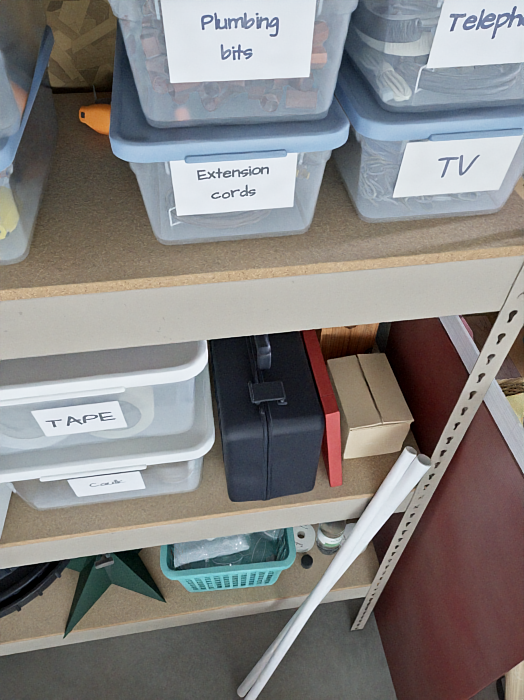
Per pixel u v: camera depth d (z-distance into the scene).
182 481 0.895
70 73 0.812
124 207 0.597
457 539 0.918
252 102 0.501
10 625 1.253
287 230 0.561
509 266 0.573
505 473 0.723
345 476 0.965
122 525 0.899
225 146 0.450
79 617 1.254
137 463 0.779
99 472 0.774
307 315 0.583
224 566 1.140
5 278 0.511
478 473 0.803
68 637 1.274
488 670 0.868
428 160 0.519
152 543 0.960
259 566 1.141
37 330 0.542
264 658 1.355
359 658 1.575
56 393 0.638
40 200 0.583
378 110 0.498
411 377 1.036
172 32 0.404
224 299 0.547
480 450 0.786
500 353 0.683
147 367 0.653
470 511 0.850
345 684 1.531
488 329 1.219
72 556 0.949
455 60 0.457
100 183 0.631
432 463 0.883
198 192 0.497
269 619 1.643
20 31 0.480
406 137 0.480
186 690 1.517
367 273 0.550
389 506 0.929
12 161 0.478
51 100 0.662
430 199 0.582
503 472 0.728
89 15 0.762
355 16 0.526
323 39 0.452
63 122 0.738
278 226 0.548
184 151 0.448
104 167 0.657
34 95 0.532
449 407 0.876
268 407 0.775
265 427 0.756
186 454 0.780
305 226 0.576
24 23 0.499
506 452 0.712
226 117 0.474
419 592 1.170
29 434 0.737
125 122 0.476
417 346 0.983
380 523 0.959
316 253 0.543
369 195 0.589
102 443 0.793
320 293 0.561
